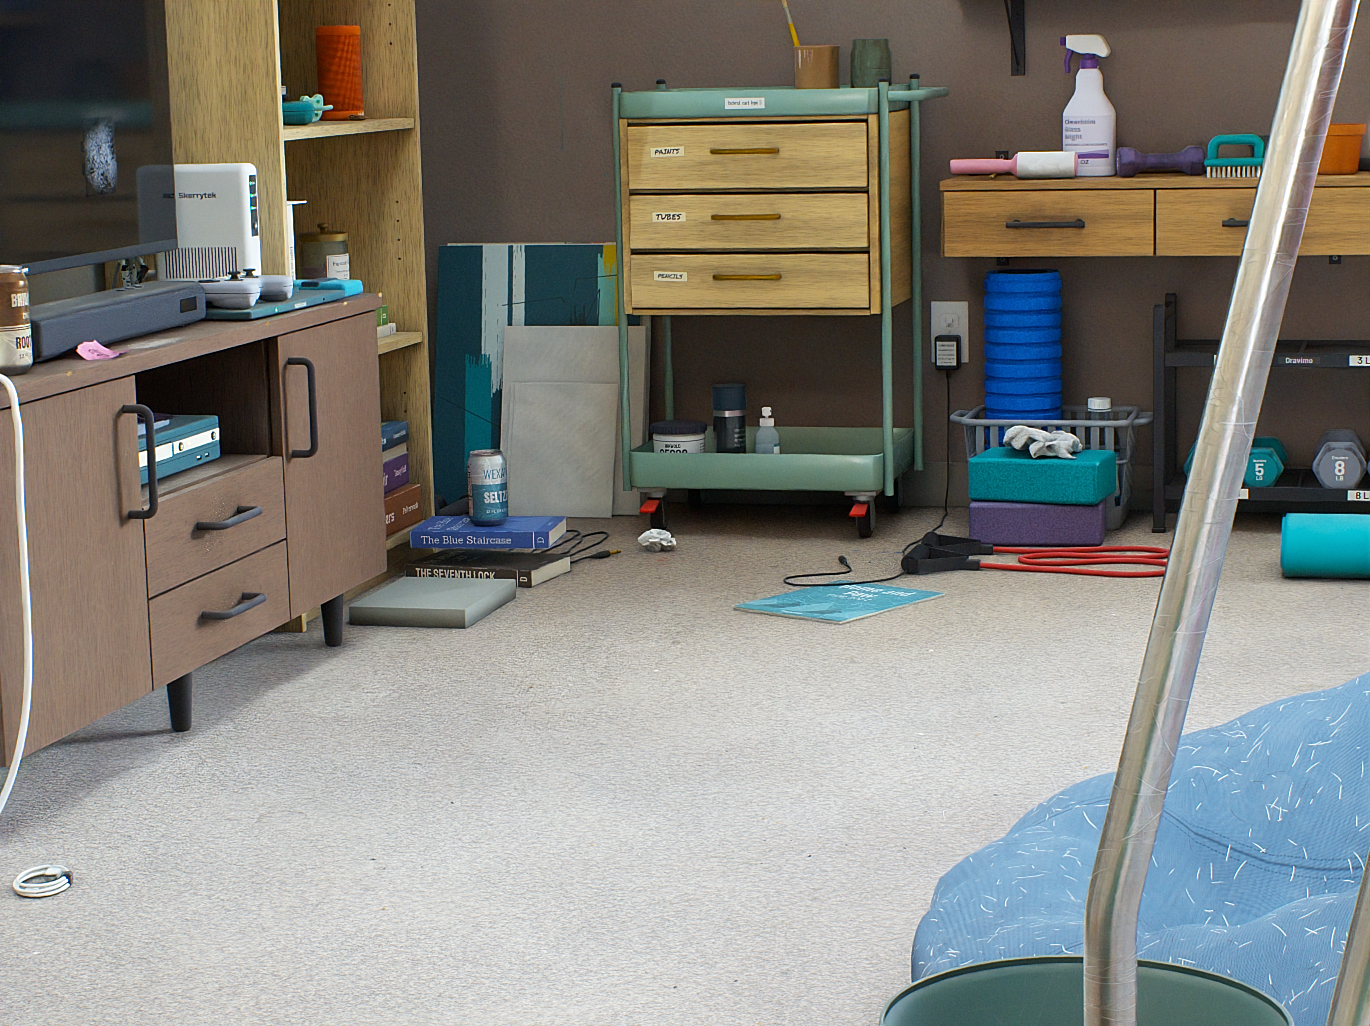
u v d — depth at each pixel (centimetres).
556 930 287.7
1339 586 454.9
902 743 360.5
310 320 398.0
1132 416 511.1
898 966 274.0
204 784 348.6
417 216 485.4
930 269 535.3
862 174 493.4
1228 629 424.3
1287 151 129.8
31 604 321.6
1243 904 238.6
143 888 305.7
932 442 540.6
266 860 315.2
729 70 538.7
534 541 472.7
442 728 374.4
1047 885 228.6
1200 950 199.1
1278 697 380.4
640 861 311.3
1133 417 510.5
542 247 547.9
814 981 270.2
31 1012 266.8
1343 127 495.8
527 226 553.6
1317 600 444.2
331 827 327.9
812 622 436.8
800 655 413.6
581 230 551.0
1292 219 130.1
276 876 308.9
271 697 394.8
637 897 298.1
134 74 401.7
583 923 289.8
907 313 537.7
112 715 386.4
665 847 316.4
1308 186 130.2
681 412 551.9
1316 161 130.2
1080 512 493.7
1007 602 448.5
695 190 503.0
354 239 488.9
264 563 385.4
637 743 363.8
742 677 400.2
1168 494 506.2
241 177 417.9
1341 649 408.8
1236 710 373.7
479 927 289.3
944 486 540.1
